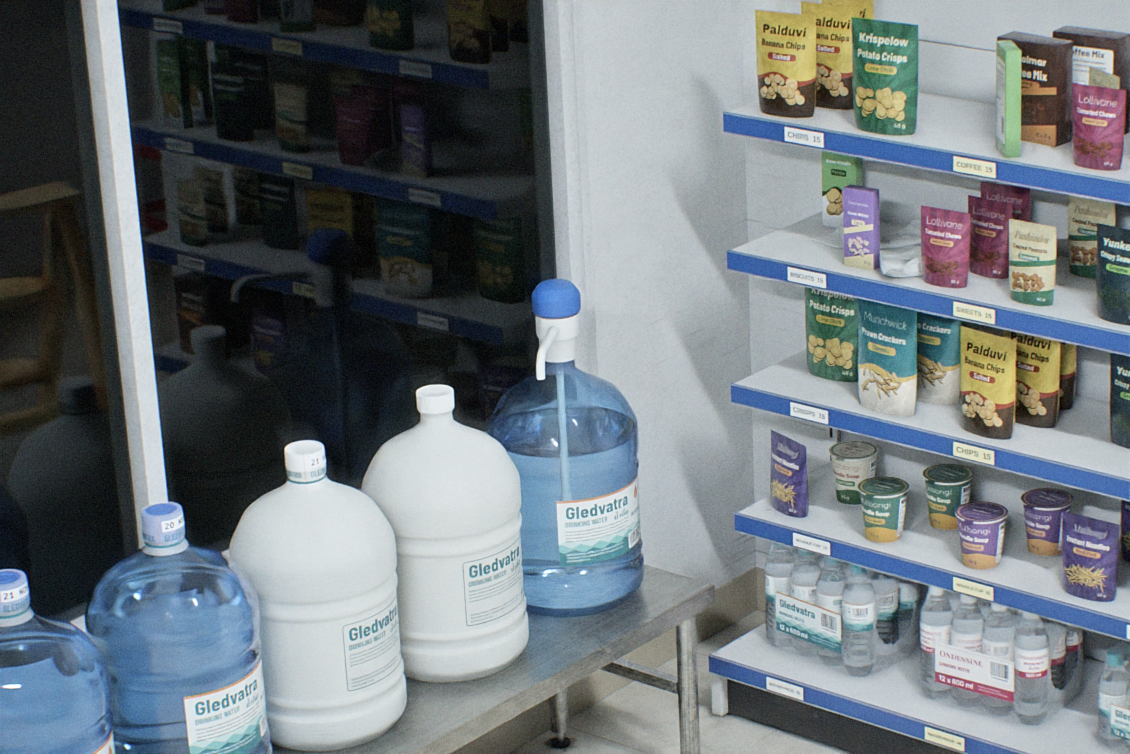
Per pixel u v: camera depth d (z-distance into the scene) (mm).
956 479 5624
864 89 5317
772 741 5766
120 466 4907
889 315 5464
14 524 4756
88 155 4719
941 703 5578
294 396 5191
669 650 6109
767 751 5728
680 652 5478
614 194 5672
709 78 5827
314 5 5036
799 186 5905
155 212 4853
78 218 4729
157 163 4835
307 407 5222
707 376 6022
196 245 4938
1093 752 5372
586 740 5803
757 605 6324
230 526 5134
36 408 4742
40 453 4767
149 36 4767
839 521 5726
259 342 5098
